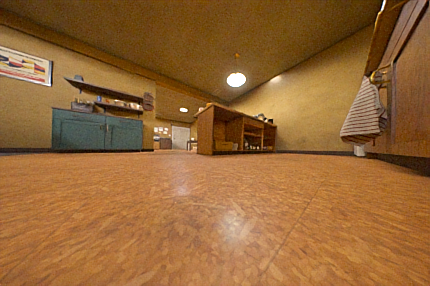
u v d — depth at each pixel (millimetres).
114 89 1620
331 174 328
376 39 389
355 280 62
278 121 2124
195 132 5697
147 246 82
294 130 1891
